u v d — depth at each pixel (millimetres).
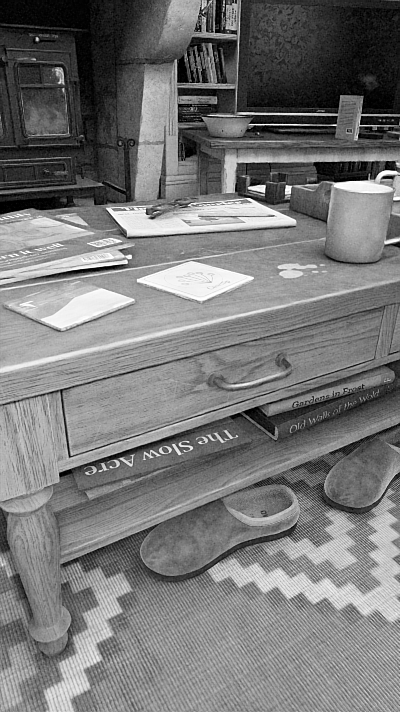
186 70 3037
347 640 689
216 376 591
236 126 2363
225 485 758
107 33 2791
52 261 636
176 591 752
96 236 738
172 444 825
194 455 801
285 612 725
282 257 719
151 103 2621
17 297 567
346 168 3811
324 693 628
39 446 506
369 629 704
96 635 690
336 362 700
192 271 641
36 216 843
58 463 531
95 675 643
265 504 889
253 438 862
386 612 727
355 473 911
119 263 661
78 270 655
